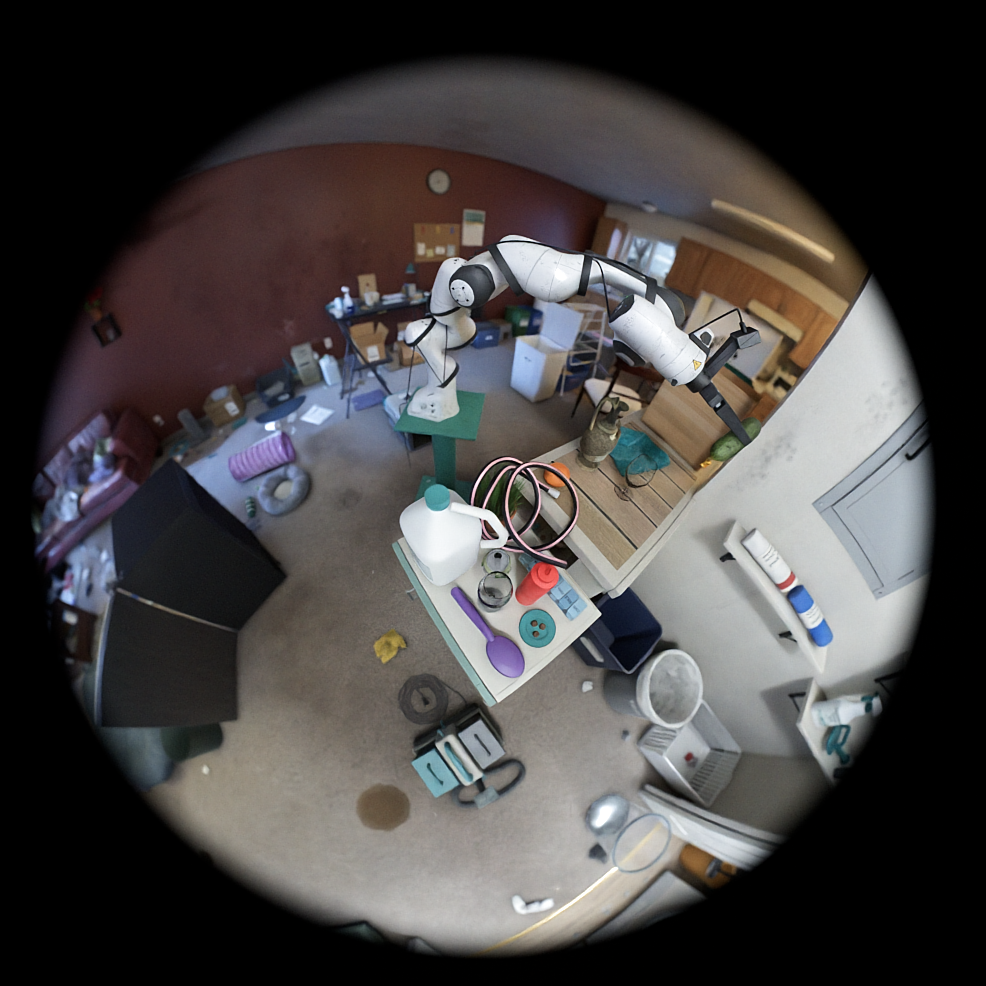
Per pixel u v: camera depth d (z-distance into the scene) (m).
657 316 0.314
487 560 0.603
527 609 0.575
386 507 1.644
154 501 0.617
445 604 0.567
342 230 1.603
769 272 1.457
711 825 0.352
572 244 2.954
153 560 0.538
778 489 0.454
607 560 0.555
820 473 0.341
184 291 1.073
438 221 1.988
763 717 0.580
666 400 0.781
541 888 0.475
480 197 1.919
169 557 0.602
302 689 0.972
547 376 2.276
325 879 0.391
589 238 2.959
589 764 0.886
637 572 0.542
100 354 0.726
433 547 0.447
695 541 0.749
